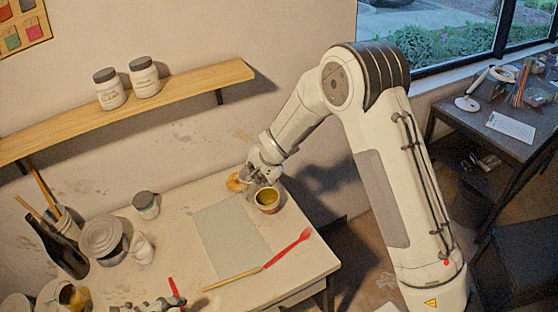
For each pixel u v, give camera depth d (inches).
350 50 13.07
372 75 12.78
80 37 22.60
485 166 71.14
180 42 31.11
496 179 68.20
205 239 33.11
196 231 33.93
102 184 31.66
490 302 53.54
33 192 24.13
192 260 30.27
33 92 20.70
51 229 22.88
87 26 22.65
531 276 45.86
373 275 63.72
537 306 53.93
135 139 32.72
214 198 39.08
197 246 32.06
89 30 23.01
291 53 41.94
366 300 58.21
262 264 31.27
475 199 69.25
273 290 28.63
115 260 27.05
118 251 28.03
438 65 75.93
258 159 28.90
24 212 23.59
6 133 19.28
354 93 13.04
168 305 18.98
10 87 18.20
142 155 34.35
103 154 30.28
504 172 70.42
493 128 61.58
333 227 73.95
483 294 56.96
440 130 82.84
